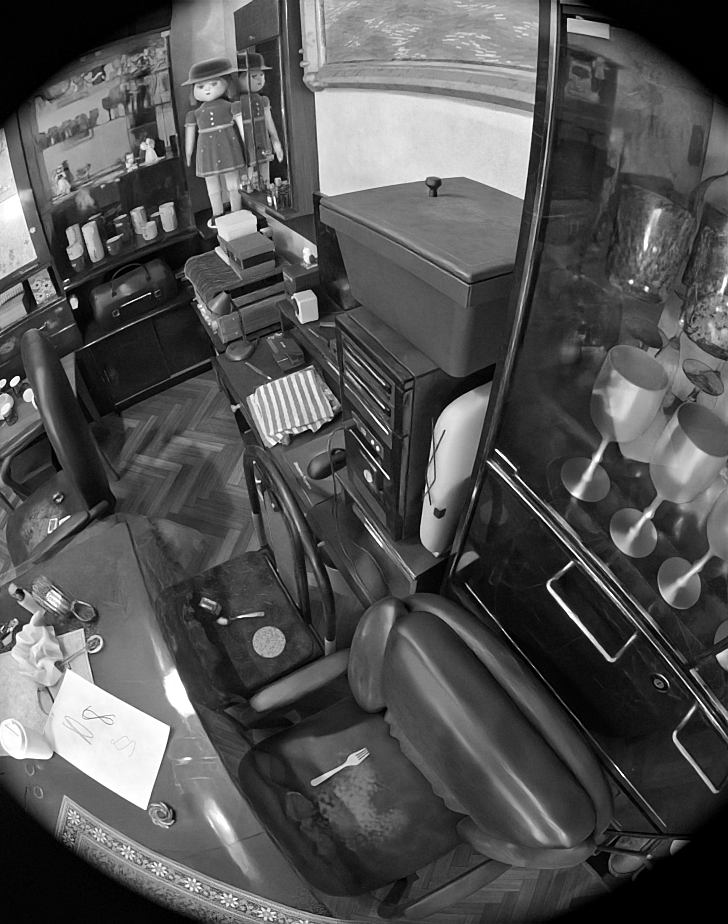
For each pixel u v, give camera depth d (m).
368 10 0.707
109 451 2.164
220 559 1.775
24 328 1.646
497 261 0.428
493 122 0.708
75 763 0.596
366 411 0.707
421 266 0.461
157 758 0.642
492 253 0.441
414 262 0.468
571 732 0.425
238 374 1.409
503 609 0.697
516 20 0.471
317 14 0.829
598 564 0.450
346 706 0.994
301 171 1.360
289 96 1.121
